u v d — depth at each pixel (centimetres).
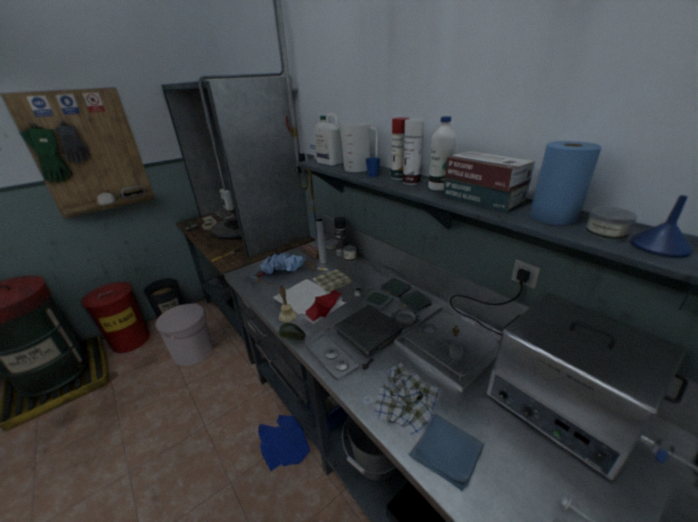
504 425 94.5
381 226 165.5
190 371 230.7
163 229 263.8
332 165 154.3
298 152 196.6
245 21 200.1
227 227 237.9
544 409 87.6
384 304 144.7
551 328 89.2
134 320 246.1
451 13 102.8
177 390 216.8
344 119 159.7
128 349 249.2
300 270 177.0
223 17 220.2
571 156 76.7
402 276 163.6
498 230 115.7
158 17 215.4
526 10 87.4
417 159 116.8
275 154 192.2
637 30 72.7
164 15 216.9
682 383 79.4
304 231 225.6
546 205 84.5
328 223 202.0
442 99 115.3
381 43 127.4
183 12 222.5
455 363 115.0
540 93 91.4
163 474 170.1
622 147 81.6
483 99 104.2
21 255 215.2
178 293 266.9
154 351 250.0
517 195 93.4
